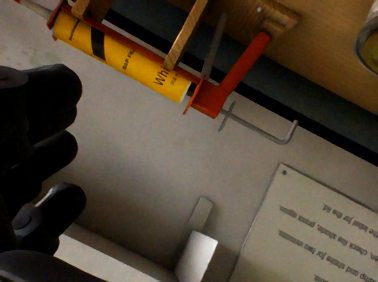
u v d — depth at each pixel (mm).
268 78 775
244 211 728
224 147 740
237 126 750
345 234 749
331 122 783
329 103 788
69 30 571
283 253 724
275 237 726
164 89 590
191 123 736
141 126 720
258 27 652
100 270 443
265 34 632
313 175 761
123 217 691
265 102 767
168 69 585
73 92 137
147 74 582
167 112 732
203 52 761
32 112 126
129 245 686
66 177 686
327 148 774
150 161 713
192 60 755
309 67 722
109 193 693
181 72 586
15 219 184
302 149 765
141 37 745
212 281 701
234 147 743
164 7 761
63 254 439
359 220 757
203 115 743
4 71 122
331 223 748
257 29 652
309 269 728
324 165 767
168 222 703
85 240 543
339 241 745
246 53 623
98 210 686
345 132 785
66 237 442
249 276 708
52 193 196
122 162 705
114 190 696
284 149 759
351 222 754
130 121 718
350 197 766
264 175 745
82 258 442
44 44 713
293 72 786
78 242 443
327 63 684
